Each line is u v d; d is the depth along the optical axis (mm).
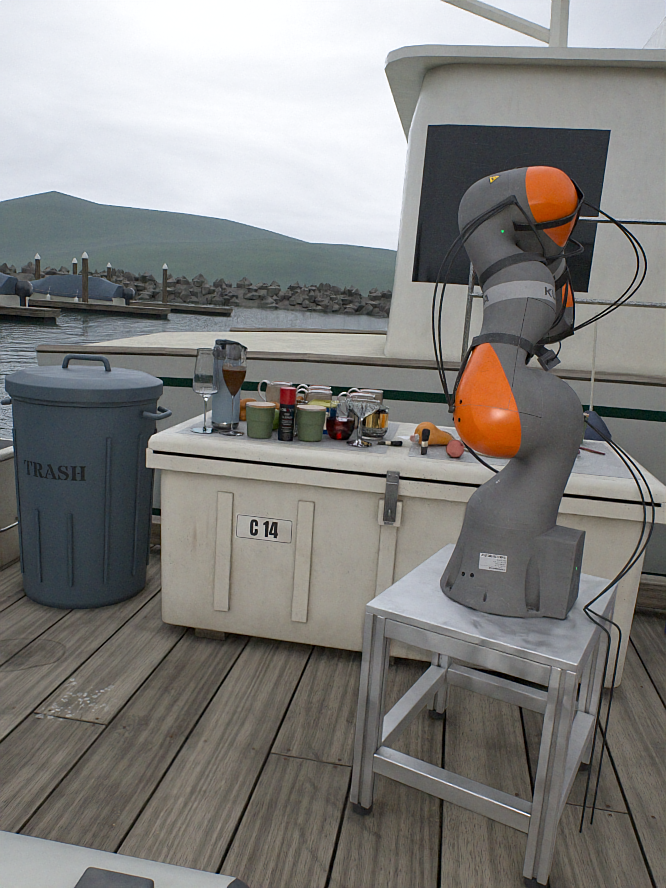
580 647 1237
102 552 2225
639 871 1333
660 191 3538
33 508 2189
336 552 1970
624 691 1973
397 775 1376
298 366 3566
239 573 2033
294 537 1982
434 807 1467
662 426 3284
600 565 1850
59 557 2199
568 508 1813
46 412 2099
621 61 3411
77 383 2091
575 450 1354
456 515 1890
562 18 4659
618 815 1480
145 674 1896
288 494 1960
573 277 3665
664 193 3537
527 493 1347
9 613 2187
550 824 1237
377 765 1395
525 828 1262
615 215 3586
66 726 1653
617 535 1828
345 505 1938
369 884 1263
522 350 1336
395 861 1318
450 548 1698
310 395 2255
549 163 3588
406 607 1352
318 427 2009
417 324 3826
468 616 1331
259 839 1350
